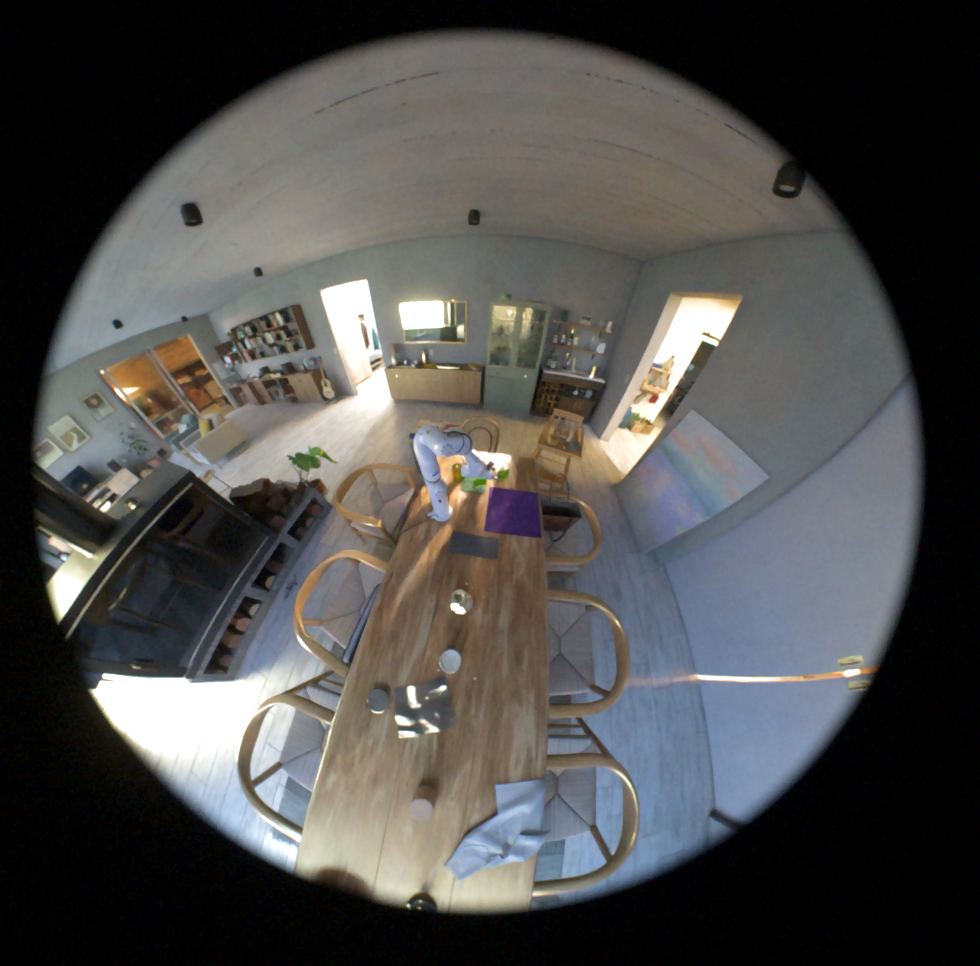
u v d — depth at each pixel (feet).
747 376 2.677
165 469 1.990
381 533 4.273
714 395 3.659
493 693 1.731
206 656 1.793
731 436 3.217
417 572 2.829
